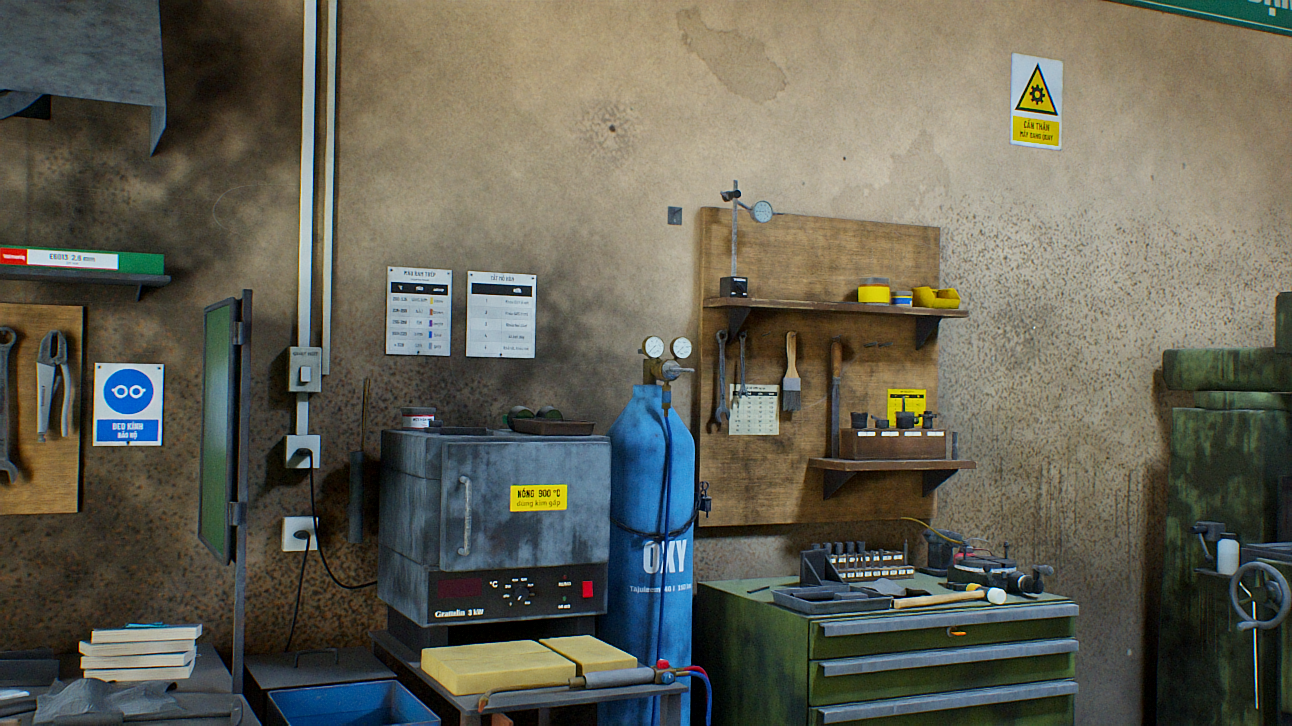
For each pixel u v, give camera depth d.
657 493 2.817
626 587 2.821
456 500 2.409
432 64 2.876
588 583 2.577
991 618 2.854
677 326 3.153
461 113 2.905
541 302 2.990
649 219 3.119
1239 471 3.507
